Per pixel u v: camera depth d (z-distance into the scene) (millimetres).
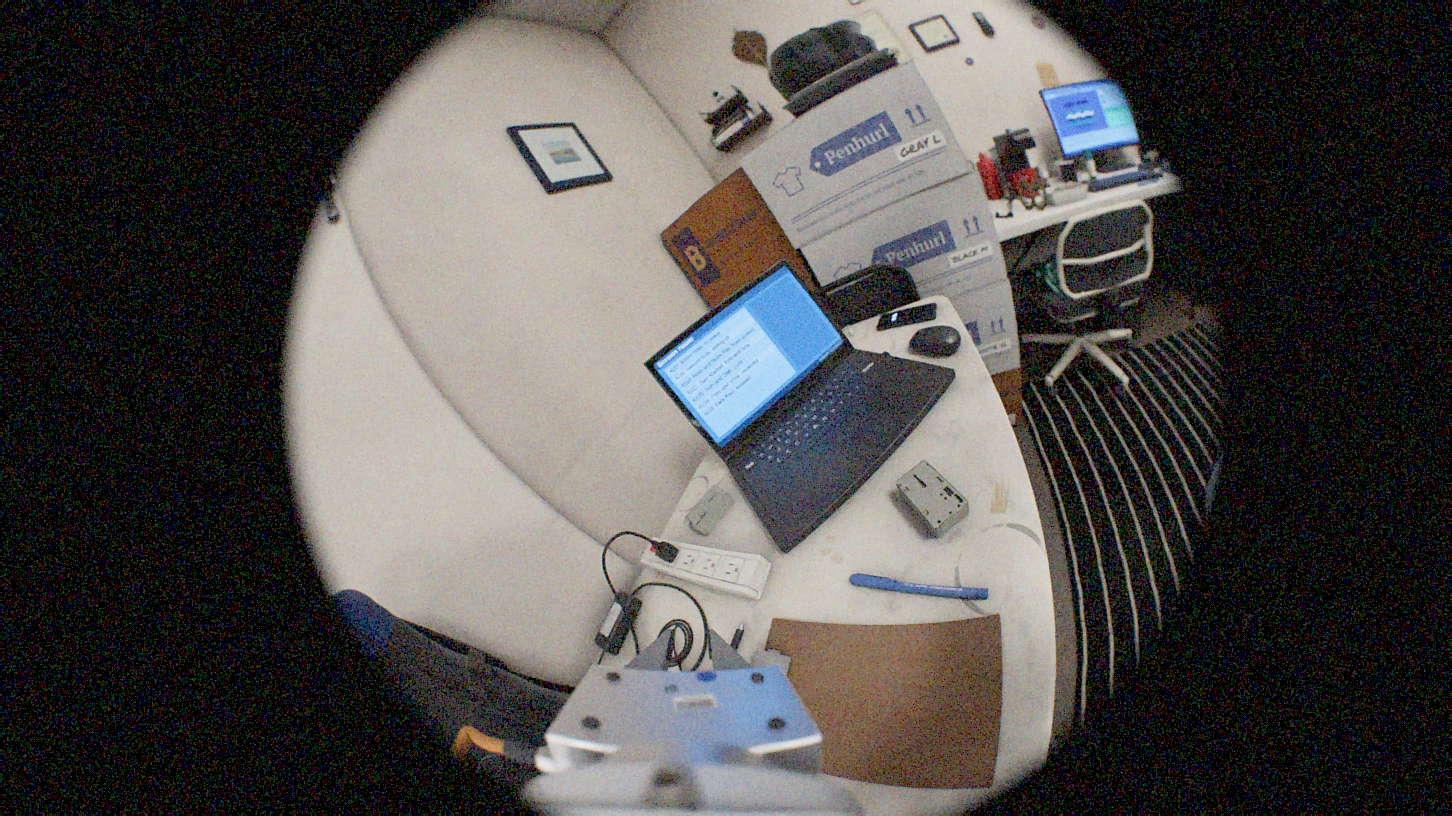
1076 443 652
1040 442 771
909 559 251
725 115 1141
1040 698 72
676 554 401
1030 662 101
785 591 302
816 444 458
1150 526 281
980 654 135
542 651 270
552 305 605
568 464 560
